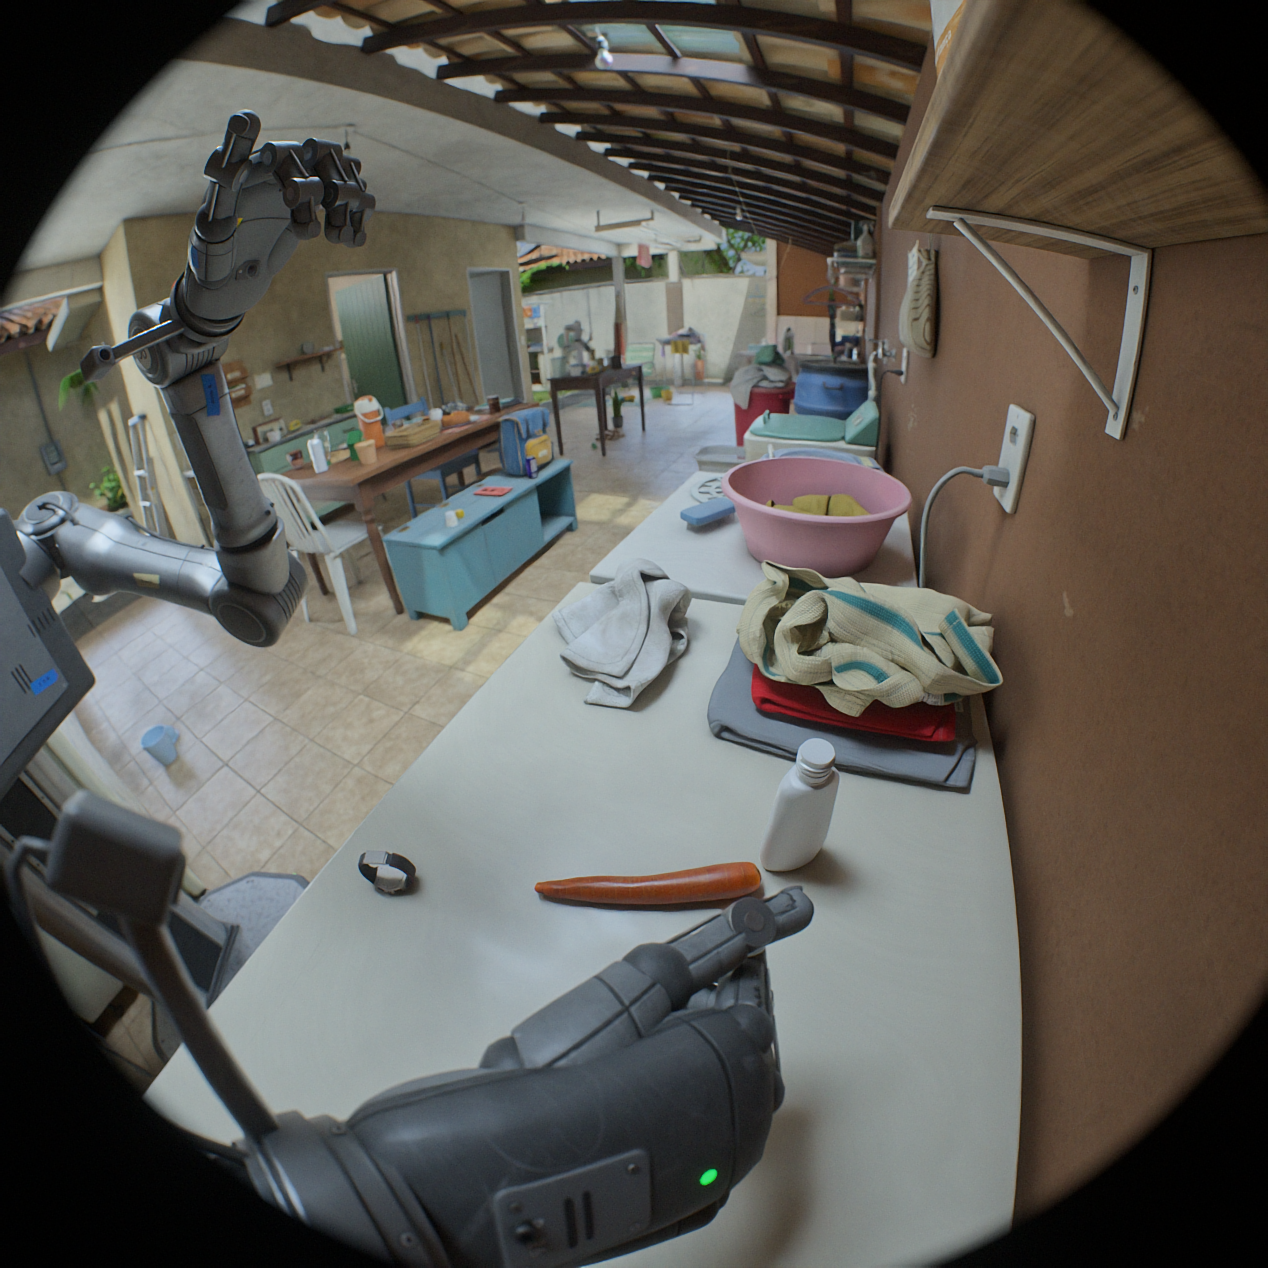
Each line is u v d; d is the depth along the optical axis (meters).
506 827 0.393
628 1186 0.068
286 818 1.275
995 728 0.460
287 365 3.055
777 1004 0.258
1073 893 0.233
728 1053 0.102
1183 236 0.142
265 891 0.824
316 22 0.935
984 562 0.585
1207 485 0.169
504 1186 0.058
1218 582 0.160
